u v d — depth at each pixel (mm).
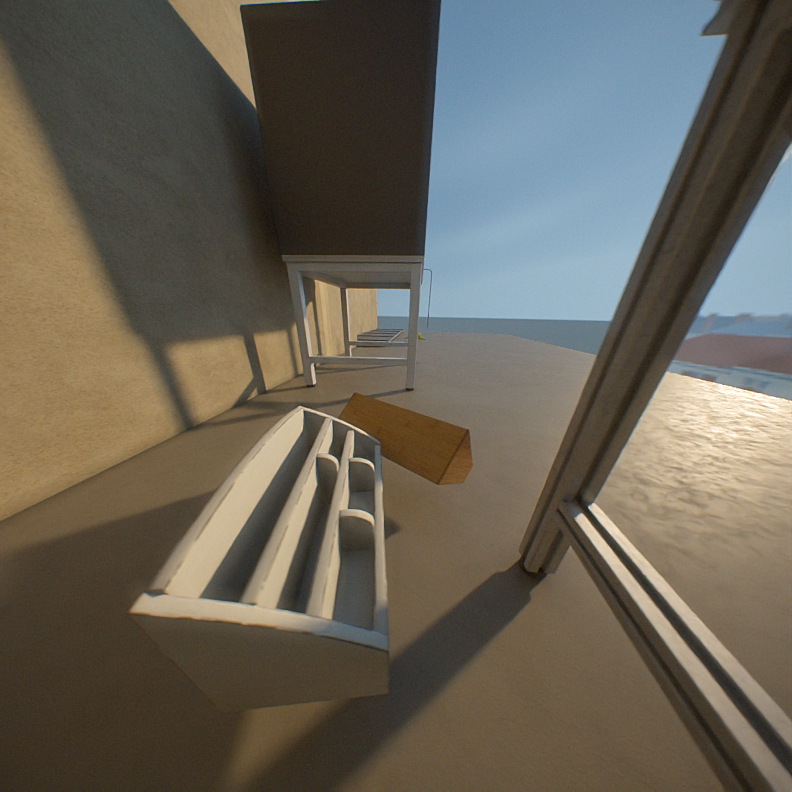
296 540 256
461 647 313
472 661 300
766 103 155
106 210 612
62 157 534
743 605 364
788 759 136
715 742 150
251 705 225
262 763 230
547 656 306
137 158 669
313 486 328
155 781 220
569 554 438
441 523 498
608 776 227
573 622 340
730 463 724
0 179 459
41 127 502
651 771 230
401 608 353
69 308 560
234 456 715
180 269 807
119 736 243
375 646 194
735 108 159
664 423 992
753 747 136
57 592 365
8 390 484
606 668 296
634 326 224
